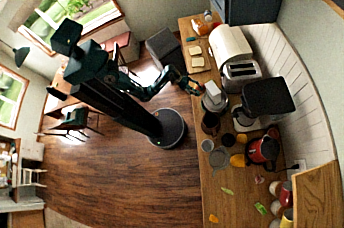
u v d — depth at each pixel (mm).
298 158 558
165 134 1719
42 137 2915
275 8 483
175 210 1573
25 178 2051
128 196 1804
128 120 1084
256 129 811
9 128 2126
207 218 735
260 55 877
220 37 1007
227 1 519
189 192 1616
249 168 775
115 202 1817
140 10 2071
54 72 3226
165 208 1615
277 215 518
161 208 1628
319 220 235
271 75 787
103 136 2286
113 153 2116
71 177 2201
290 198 376
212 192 791
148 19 2269
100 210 1826
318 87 385
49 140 2763
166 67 815
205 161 876
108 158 2111
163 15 2211
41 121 3136
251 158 748
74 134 2529
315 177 301
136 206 1720
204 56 1141
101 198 1897
